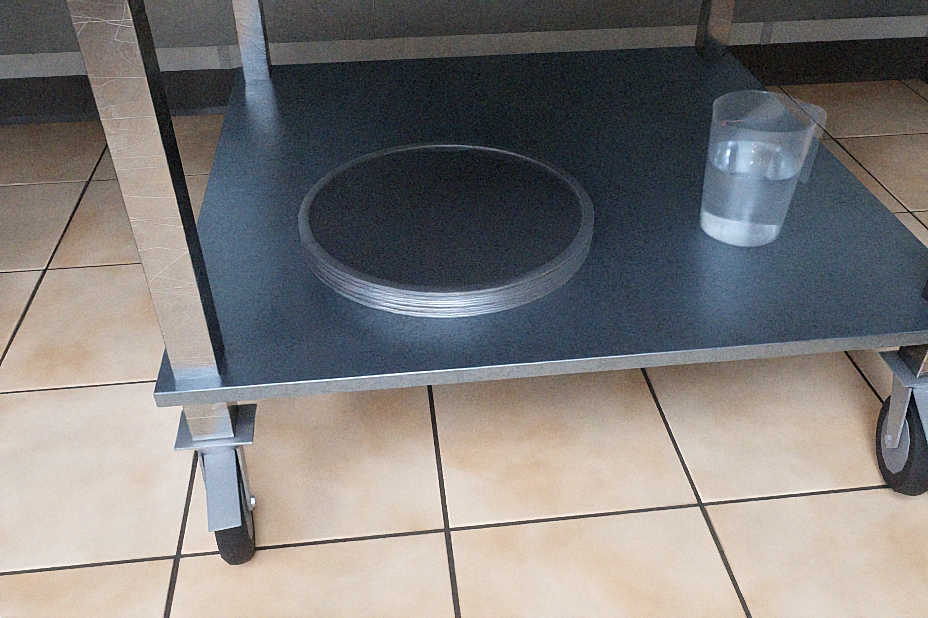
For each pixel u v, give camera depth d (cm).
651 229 104.1
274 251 100.2
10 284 136.2
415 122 128.6
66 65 178.5
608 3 184.0
